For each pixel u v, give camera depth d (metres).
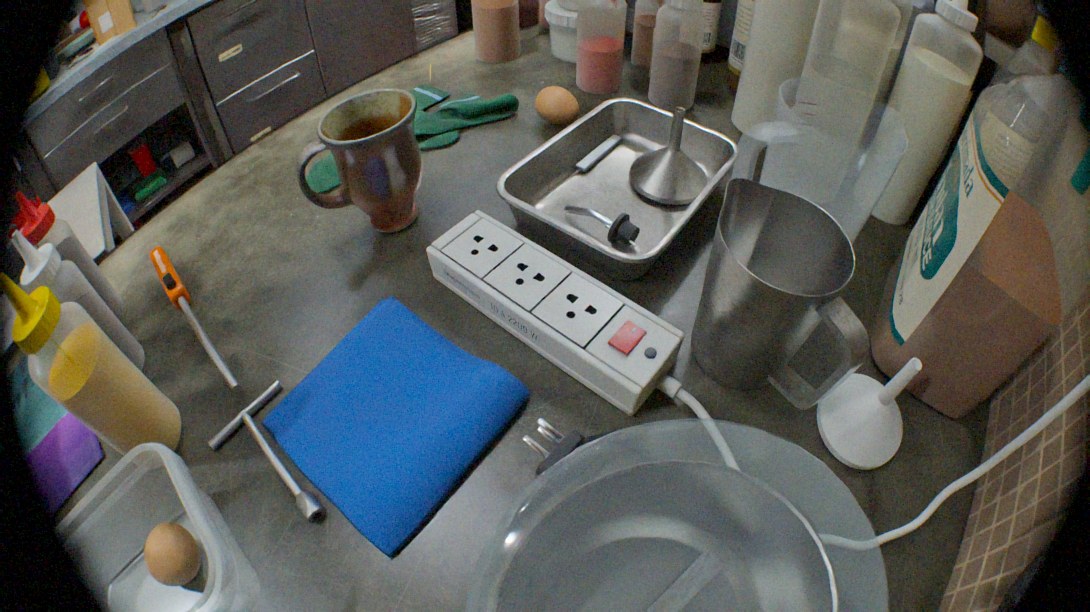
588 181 0.494
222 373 0.326
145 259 0.433
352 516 0.270
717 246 0.285
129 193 1.254
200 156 1.354
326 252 0.434
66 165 0.855
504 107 0.577
